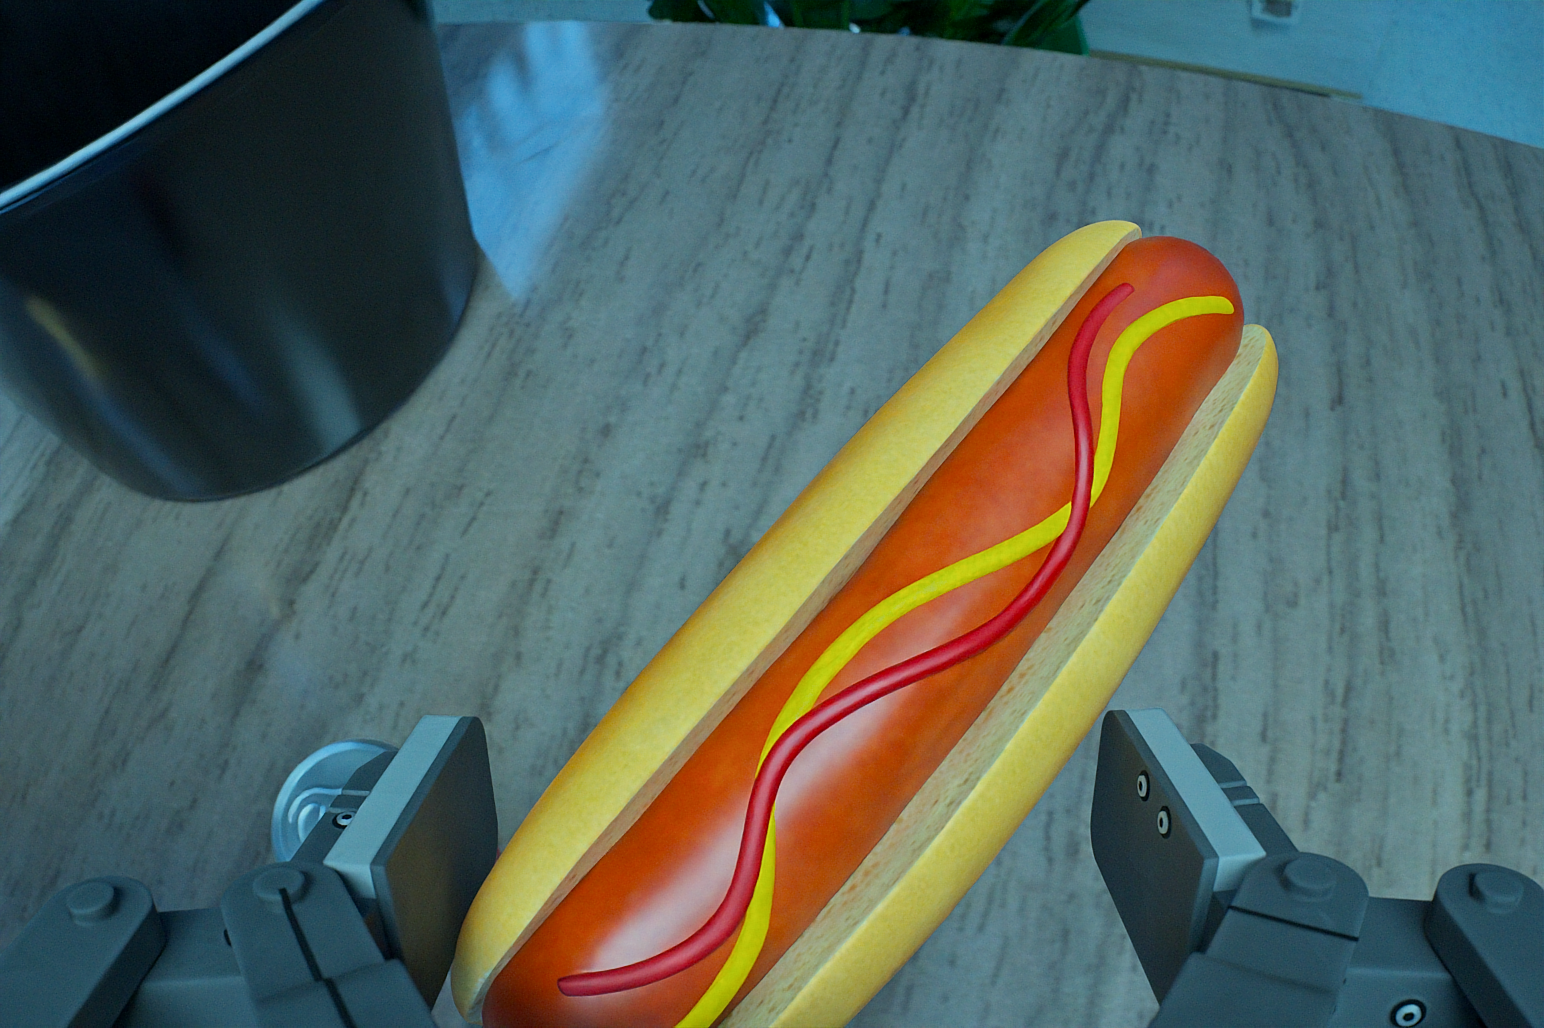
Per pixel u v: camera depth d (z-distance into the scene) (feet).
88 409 1.451
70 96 1.850
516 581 1.655
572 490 1.742
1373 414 1.705
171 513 1.785
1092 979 1.258
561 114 2.320
